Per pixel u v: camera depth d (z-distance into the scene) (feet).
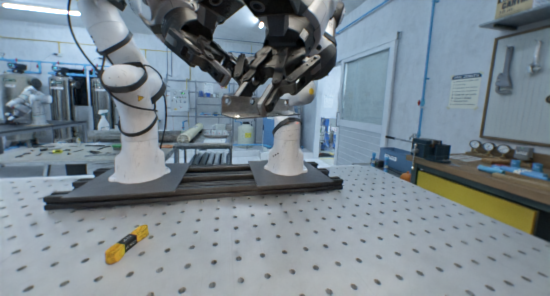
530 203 2.876
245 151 14.556
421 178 4.493
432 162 4.118
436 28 6.133
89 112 14.927
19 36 13.527
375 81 8.636
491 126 4.771
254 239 1.488
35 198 1.967
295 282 1.139
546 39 3.964
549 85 3.919
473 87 5.179
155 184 2.058
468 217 1.912
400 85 7.382
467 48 5.330
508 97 4.489
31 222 1.591
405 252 1.411
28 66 13.821
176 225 1.622
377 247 1.451
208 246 1.398
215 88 16.693
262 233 1.561
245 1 0.771
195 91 15.152
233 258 1.298
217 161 7.192
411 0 6.987
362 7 9.547
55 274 1.133
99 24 1.894
